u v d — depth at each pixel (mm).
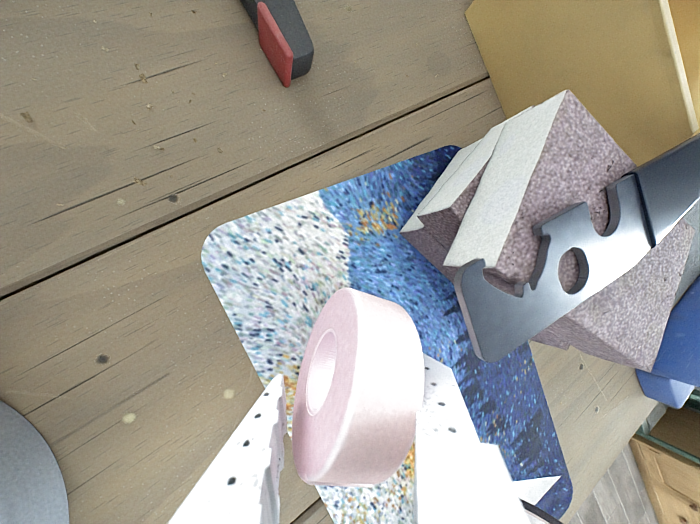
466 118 165
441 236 121
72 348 102
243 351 124
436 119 157
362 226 141
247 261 122
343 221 137
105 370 106
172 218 114
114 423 107
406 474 154
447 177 144
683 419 1537
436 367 98
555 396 200
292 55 108
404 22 148
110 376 107
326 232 134
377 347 76
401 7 147
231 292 120
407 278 151
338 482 78
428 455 51
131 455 110
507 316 73
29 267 98
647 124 124
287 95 127
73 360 103
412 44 150
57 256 100
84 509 105
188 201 114
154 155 110
